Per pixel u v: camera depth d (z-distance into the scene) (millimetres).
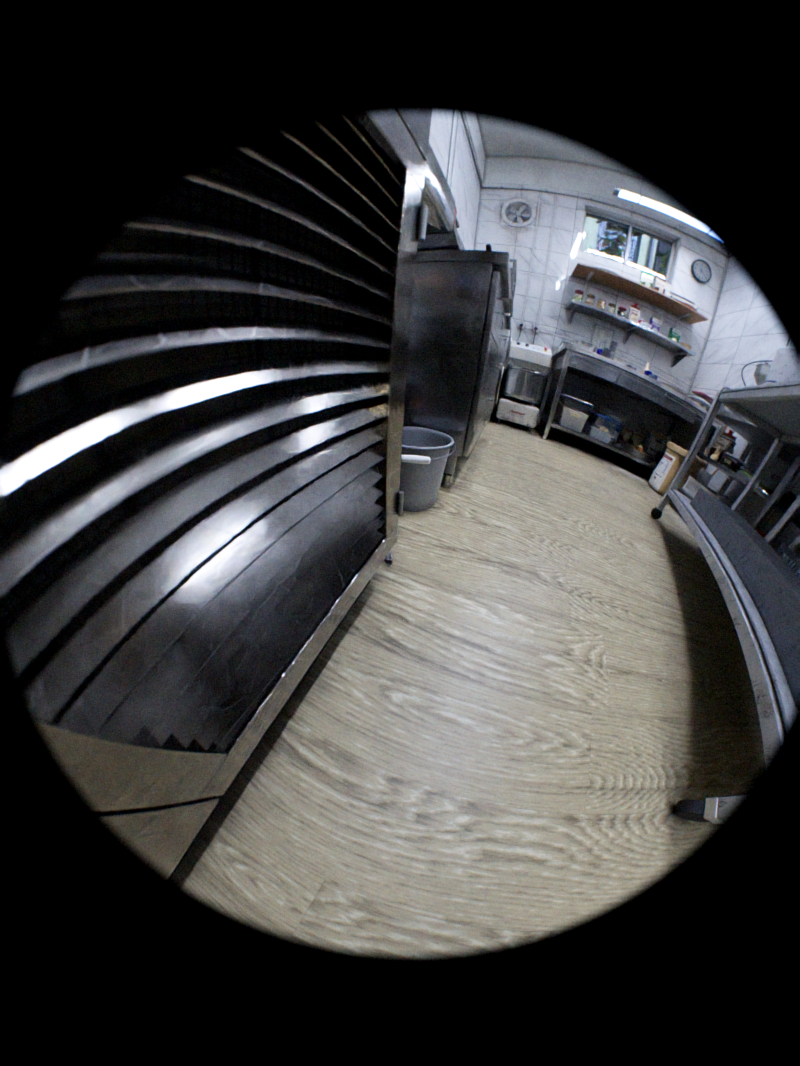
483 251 315
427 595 477
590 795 163
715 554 353
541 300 1467
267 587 149
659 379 1347
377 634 399
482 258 330
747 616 179
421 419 705
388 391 203
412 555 565
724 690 210
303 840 124
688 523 538
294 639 191
